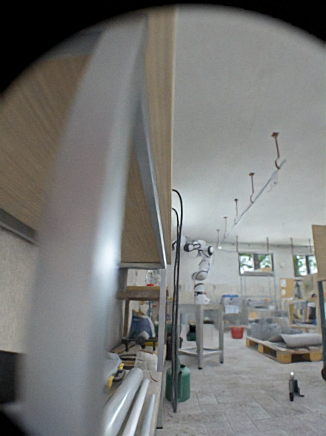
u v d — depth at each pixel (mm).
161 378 976
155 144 320
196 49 2065
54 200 96
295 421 996
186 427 984
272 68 2232
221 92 2596
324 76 2235
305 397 1294
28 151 320
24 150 317
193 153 3767
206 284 8444
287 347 2272
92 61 122
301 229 7331
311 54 1986
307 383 1555
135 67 137
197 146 3594
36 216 575
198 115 2968
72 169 101
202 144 3546
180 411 1161
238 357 2569
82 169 101
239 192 5044
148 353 1398
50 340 81
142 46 152
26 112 245
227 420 1054
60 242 92
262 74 2319
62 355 80
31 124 267
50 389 76
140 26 138
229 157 3852
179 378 1175
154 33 170
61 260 90
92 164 103
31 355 79
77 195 98
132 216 581
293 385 1338
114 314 2054
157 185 432
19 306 707
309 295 4335
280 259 9006
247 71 2298
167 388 1346
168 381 1349
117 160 115
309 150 3570
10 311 658
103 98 114
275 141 3250
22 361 78
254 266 8958
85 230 94
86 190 99
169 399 1307
